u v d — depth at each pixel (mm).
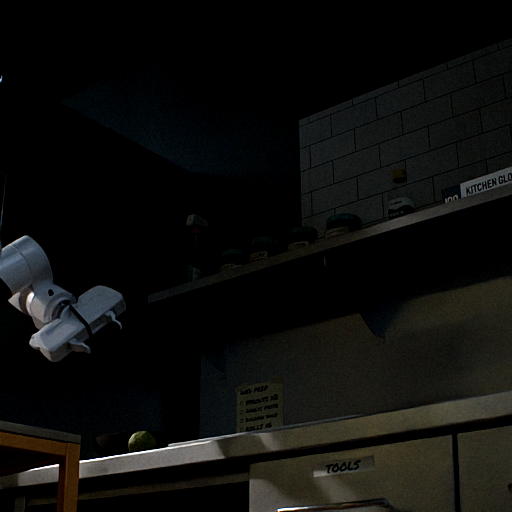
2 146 2375
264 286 2367
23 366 2299
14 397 2260
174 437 1943
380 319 2300
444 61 2344
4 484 2050
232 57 2929
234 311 2554
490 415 1295
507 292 2074
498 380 2040
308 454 1556
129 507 2255
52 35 3149
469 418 1317
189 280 2540
